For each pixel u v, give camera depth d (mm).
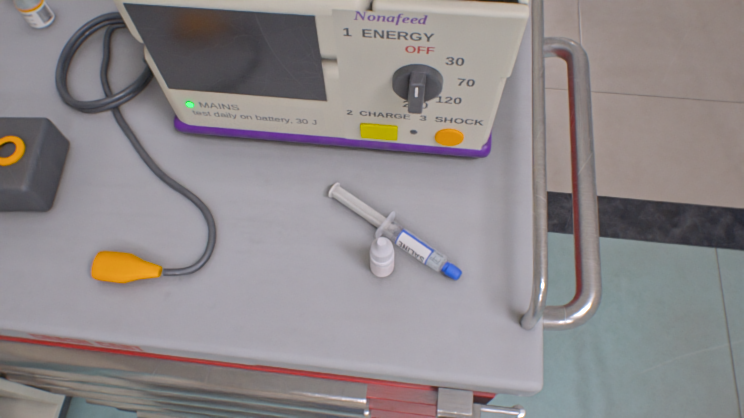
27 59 645
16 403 1288
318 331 501
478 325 498
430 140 537
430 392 531
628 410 1333
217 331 505
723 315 1418
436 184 558
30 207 546
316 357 492
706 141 1628
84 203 564
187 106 536
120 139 594
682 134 1640
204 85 502
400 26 410
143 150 580
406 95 466
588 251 584
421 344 493
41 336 526
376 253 479
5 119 550
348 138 551
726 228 1512
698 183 1573
